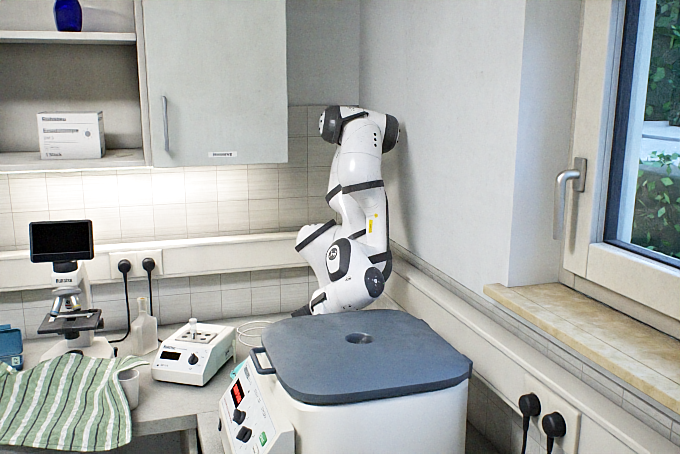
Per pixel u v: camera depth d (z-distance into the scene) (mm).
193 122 1686
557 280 1388
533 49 1252
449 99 1546
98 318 1729
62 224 1646
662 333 1162
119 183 1992
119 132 1958
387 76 1912
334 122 1711
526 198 1320
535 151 1303
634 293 1140
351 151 1619
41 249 1634
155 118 1656
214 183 2078
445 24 1541
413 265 1801
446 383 1189
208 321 2162
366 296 1494
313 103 2124
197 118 1687
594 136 1212
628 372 969
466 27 1446
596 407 1034
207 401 1633
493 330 1344
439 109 1601
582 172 1238
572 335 1101
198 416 1561
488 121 1382
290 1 2032
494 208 1382
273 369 1221
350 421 1144
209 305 2162
